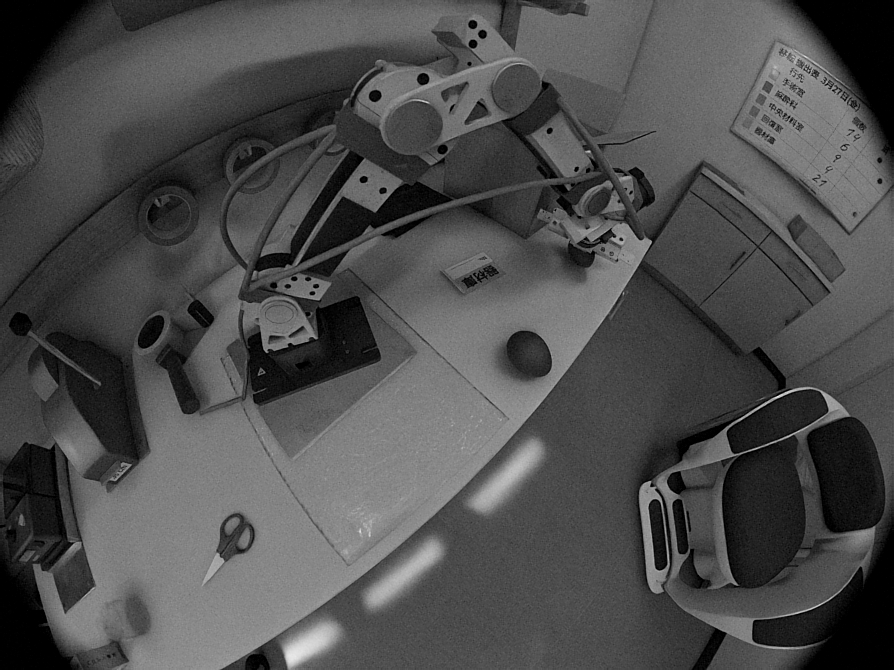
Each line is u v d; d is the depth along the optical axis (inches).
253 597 9.18
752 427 20.41
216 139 12.41
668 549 33.12
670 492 35.28
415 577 33.12
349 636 27.06
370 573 33.00
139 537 9.23
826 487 15.18
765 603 11.43
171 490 11.33
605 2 21.56
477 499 39.82
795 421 16.33
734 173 39.22
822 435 17.78
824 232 25.85
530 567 33.97
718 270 48.77
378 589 31.73
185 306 18.39
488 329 18.24
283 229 22.61
